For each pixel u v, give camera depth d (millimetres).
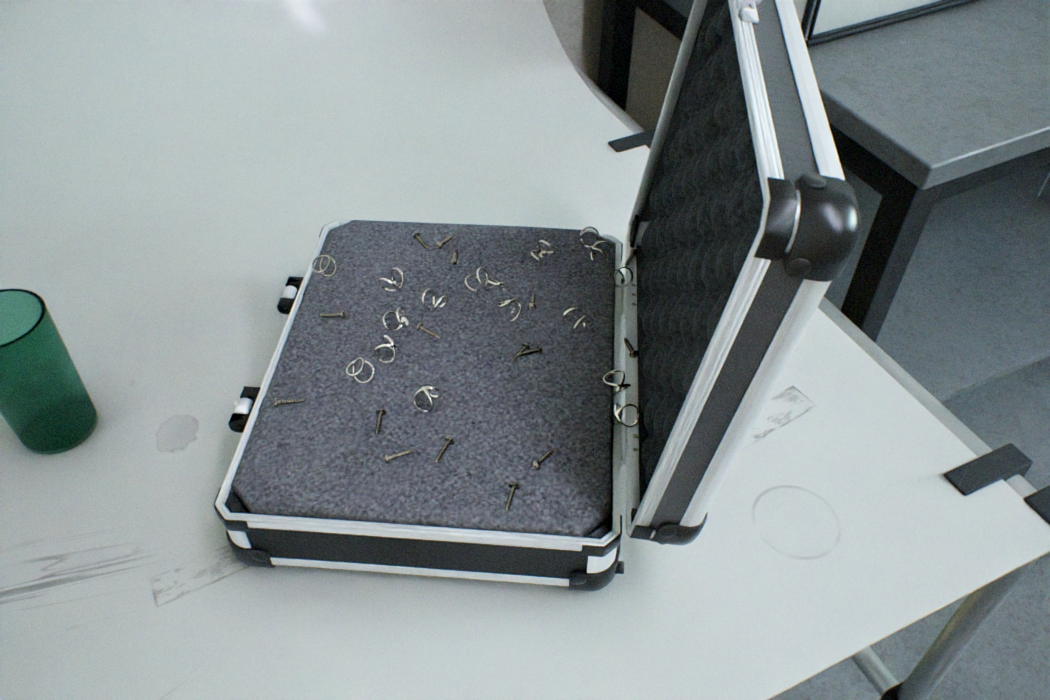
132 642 623
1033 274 1586
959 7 1165
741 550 676
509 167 1035
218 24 1065
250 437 655
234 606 642
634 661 614
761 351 455
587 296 756
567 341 717
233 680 604
